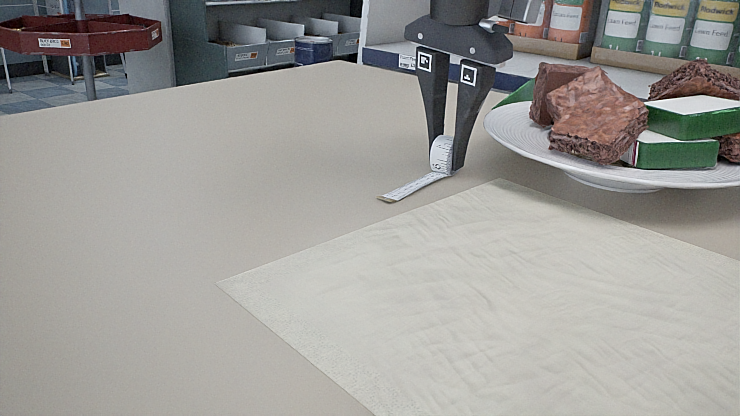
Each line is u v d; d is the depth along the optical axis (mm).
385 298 419
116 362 345
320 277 441
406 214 551
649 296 438
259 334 376
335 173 642
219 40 3565
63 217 514
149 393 323
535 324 398
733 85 664
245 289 422
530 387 341
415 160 692
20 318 379
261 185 601
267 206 555
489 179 646
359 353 362
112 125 763
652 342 386
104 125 761
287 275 442
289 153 694
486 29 551
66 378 331
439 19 556
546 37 1414
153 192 573
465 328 391
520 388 340
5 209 524
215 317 390
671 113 599
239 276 437
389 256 476
